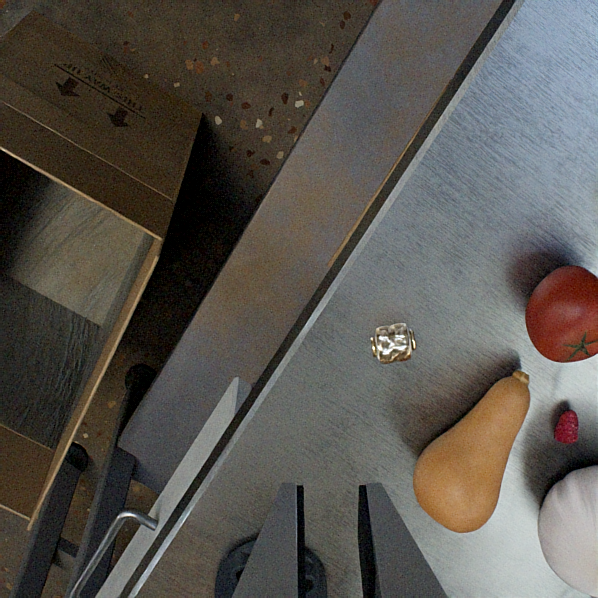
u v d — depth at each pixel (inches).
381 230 27.47
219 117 58.70
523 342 28.88
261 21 56.37
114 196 42.27
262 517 31.57
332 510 31.43
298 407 29.87
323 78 57.68
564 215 27.24
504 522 31.56
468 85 25.80
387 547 9.04
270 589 8.47
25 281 62.87
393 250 27.72
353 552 32.12
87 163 44.01
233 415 34.03
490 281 28.08
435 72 48.72
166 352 65.30
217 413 35.99
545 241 27.56
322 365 29.26
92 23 56.52
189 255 62.40
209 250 62.25
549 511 29.35
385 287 28.19
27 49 51.01
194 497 31.42
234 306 54.13
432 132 26.42
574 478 29.17
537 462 30.60
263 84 57.86
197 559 32.29
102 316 63.85
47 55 51.89
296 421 30.08
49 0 56.02
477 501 28.12
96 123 48.48
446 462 28.39
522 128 26.23
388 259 27.83
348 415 29.97
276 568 8.75
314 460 30.66
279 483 31.02
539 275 27.99
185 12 56.21
